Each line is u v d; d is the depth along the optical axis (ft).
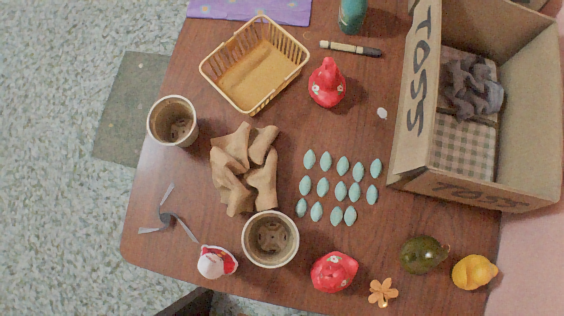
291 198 2.159
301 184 2.146
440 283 2.043
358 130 2.229
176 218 2.145
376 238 2.107
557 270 1.461
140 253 2.106
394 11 2.390
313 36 2.354
